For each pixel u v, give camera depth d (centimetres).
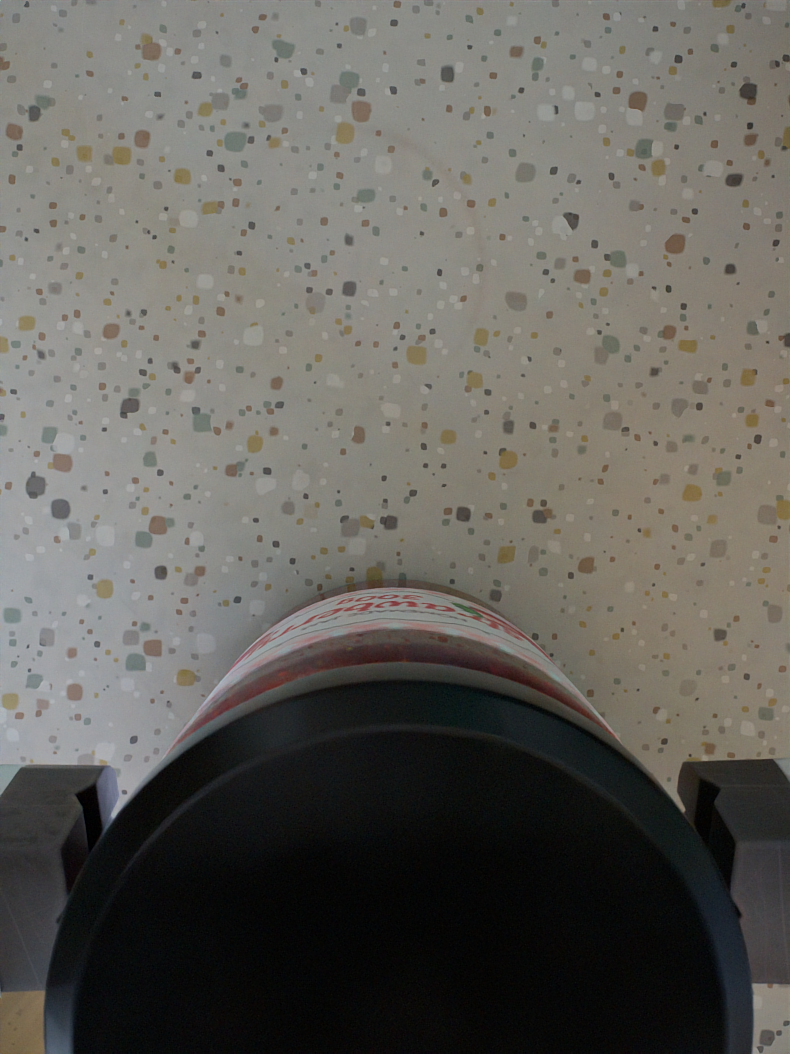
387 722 7.7
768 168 15.3
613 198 15.3
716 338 15.4
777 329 15.5
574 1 15.0
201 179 15.1
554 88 15.1
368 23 15.0
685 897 7.8
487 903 7.8
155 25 15.0
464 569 15.6
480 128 15.1
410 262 15.3
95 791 9.7
